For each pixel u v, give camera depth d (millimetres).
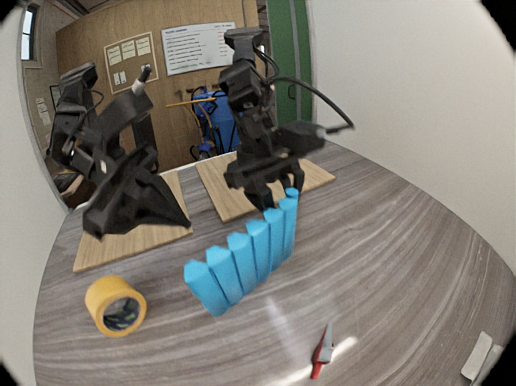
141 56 1501
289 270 327
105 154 154
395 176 539
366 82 521
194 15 1458
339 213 433
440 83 265
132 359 182
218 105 1522
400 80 393
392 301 227
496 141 142
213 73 1950
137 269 346
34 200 344
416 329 165
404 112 434
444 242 281
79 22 817
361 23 391
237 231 424
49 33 565
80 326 206
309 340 214
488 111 140
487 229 208
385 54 390
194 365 191
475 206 256
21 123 265
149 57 1550
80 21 816
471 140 233
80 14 1009
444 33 151
